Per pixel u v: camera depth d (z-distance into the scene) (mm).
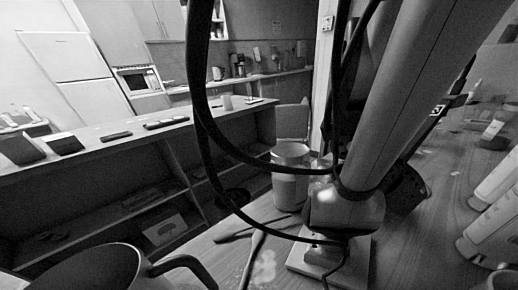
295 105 2322
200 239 408
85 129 1201
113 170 1199
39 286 171
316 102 2280
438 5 72
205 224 1776
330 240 293
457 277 306
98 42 1999
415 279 308
